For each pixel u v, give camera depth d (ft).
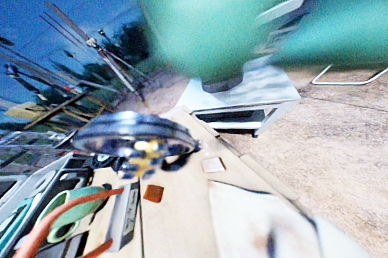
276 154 1.690
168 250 0.345
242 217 0.321
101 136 0.205
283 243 0.222
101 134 0.201
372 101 1.621
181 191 0.457
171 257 0.331
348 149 1.380
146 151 0.253
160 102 5.566
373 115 1.504
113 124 0.219
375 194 1.076
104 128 0.209
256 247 0.258
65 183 0.687
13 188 0.811
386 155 1.214
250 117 1.660
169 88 6.563
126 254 0.387
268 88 1.063
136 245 0.393
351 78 2.010
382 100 1.576
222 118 1.912
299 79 2.546
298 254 0.203
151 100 6.475
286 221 0.255
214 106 1.248
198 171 0.486
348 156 1.337
